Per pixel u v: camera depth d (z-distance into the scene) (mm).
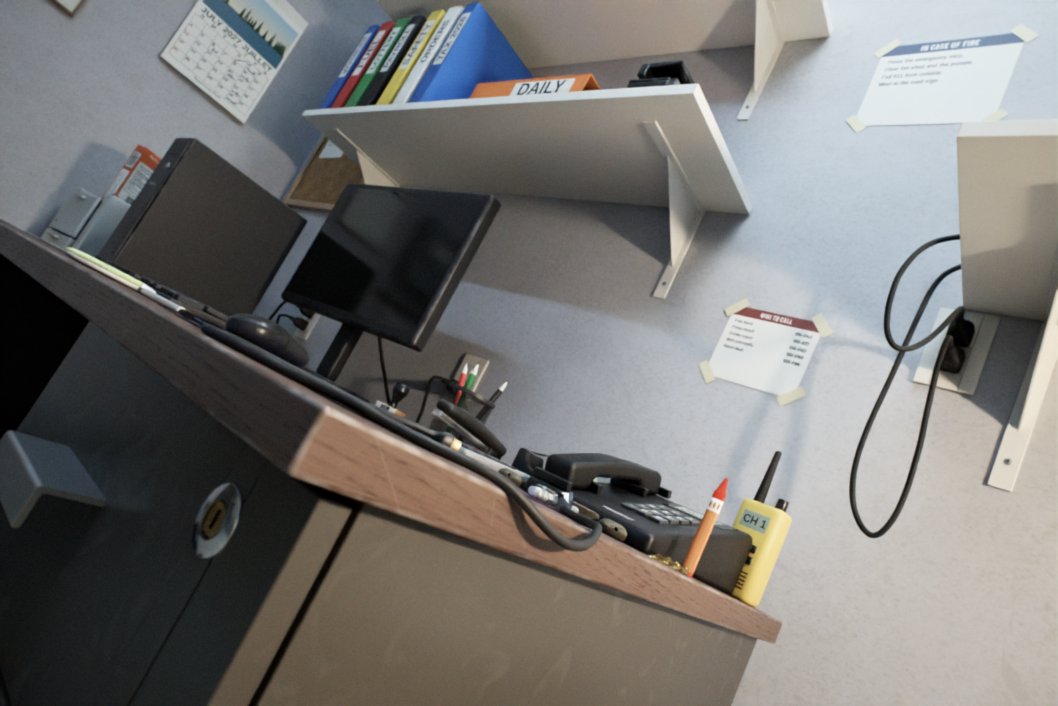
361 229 1307
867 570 779
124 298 383
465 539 315
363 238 1286
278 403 239
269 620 245
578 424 1110
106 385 419
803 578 813
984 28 1008
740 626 625
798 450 886
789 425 907
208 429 320
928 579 741
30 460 350
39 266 530
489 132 1268
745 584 711
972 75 984
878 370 873
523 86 1149
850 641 757
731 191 1062
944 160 950
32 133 1689
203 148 1323
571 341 1201
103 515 343
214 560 270
